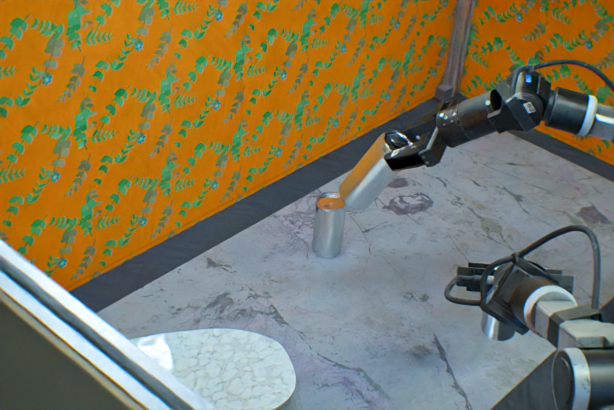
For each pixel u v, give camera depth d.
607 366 0.940
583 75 2.099
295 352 1.599
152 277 1.726
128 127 1.616
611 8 1.997
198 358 1.534
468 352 1.628
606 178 2.089
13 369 0.670
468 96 2.325
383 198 1.966
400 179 2.025
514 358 1.625
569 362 0.943
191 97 1.697
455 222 1.918
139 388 0.588
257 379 1.485
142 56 1.570
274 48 1.806
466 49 2.274
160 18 1.563
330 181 2.005
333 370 1.573
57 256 1.624
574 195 2.024
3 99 1.406
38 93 1.448
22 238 1.549
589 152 2.161
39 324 0.626
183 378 1.515
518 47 2.181
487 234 1.894
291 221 1.882
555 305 1.088
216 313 1.660
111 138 1.598
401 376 1.573
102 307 1.655
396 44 2.103
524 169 2.089
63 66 1.461
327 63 1.948
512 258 1.201
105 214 1.665
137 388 0.588
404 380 1.566
